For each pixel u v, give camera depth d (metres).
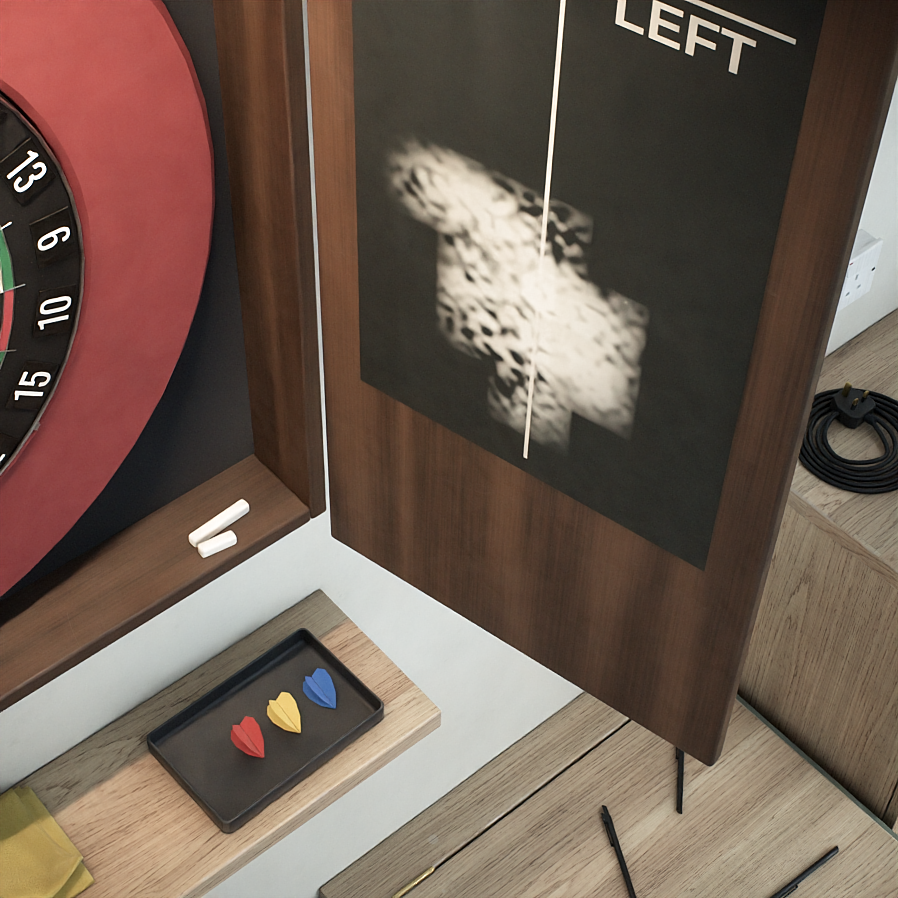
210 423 1.476
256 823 1.600
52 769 1.636
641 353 1.101
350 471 1.413
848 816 2.316
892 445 2.207
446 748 2.247
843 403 2.222
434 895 2.230
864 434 2.219
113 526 1.470
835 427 2.227
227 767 1.637
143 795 1.619
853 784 2.375
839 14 0.856
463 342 1.211
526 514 1.292
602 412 1.162
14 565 1.354
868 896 2.237
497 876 2.249
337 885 2.238
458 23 1.024
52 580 1.444
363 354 1.298
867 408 2.219
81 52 1.097
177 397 1.425
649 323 1.079
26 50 1.067
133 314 1.275
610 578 1.275
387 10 1.055
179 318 1.312
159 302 1.286
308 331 1.348
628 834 2.294
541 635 1.383
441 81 1.064
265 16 1.146
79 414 1.300
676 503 1.172
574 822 2.305
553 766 2.363
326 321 1.302
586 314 1.110
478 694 2.214
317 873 2.208
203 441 1.484
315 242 1.450
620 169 1.014
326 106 1.148
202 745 1.653
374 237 1.202
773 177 0.945
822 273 0.966
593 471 1.208
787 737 2.451
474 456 1.289
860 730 2.298
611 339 1.110
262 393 1.463
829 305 0.979
